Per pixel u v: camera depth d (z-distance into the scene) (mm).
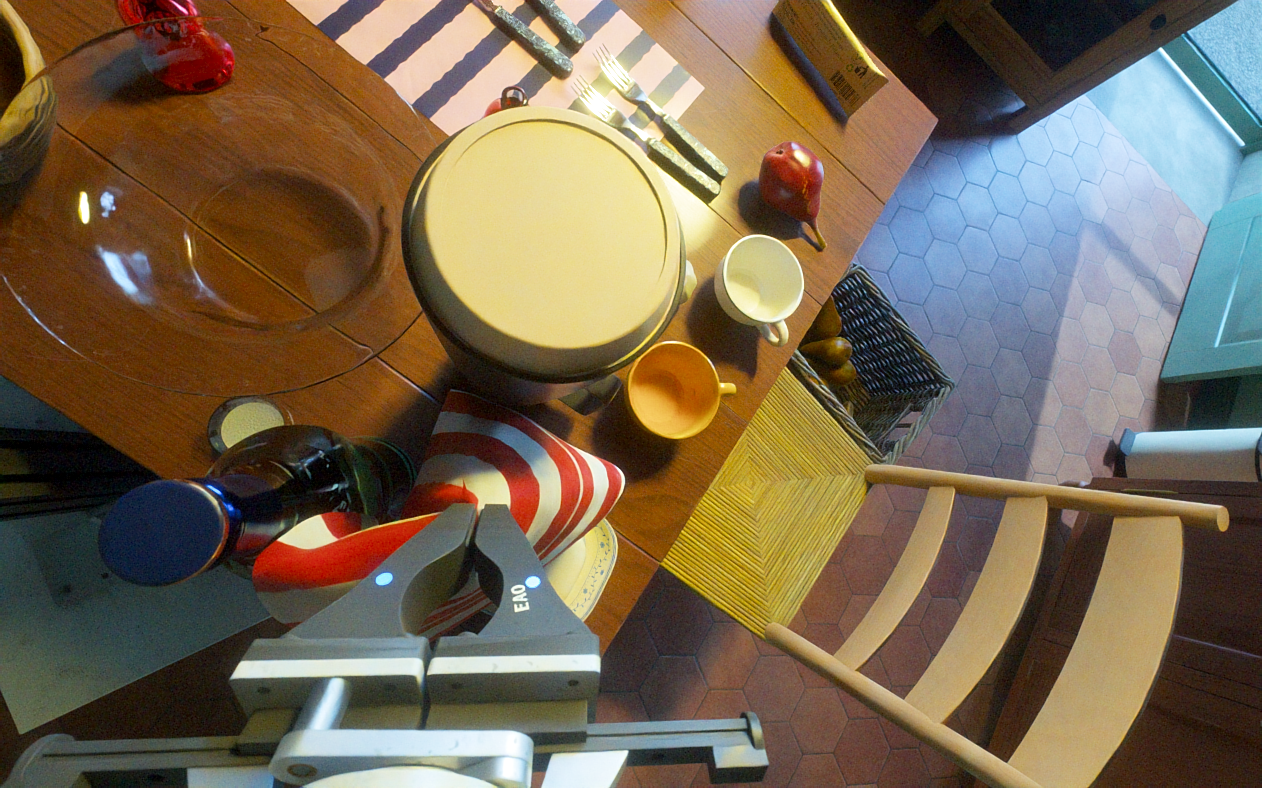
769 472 895
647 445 509
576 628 150
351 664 125
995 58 1708
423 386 456
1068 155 1919
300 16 466
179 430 401
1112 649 530
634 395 503
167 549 153
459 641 133
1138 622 528
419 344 460
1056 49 1705
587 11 550
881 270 1593
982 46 1703
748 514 872
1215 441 1566
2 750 896
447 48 501
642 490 502
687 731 137
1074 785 467
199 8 443
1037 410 1708
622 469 499
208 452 405
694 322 541
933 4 1727
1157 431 1866
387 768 111
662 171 553
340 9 476
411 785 101
